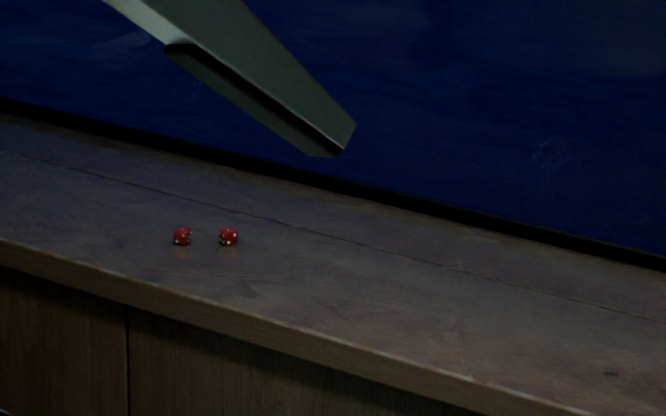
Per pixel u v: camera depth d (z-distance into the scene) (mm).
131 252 1911
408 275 1864
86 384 1944
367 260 1903
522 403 1596
